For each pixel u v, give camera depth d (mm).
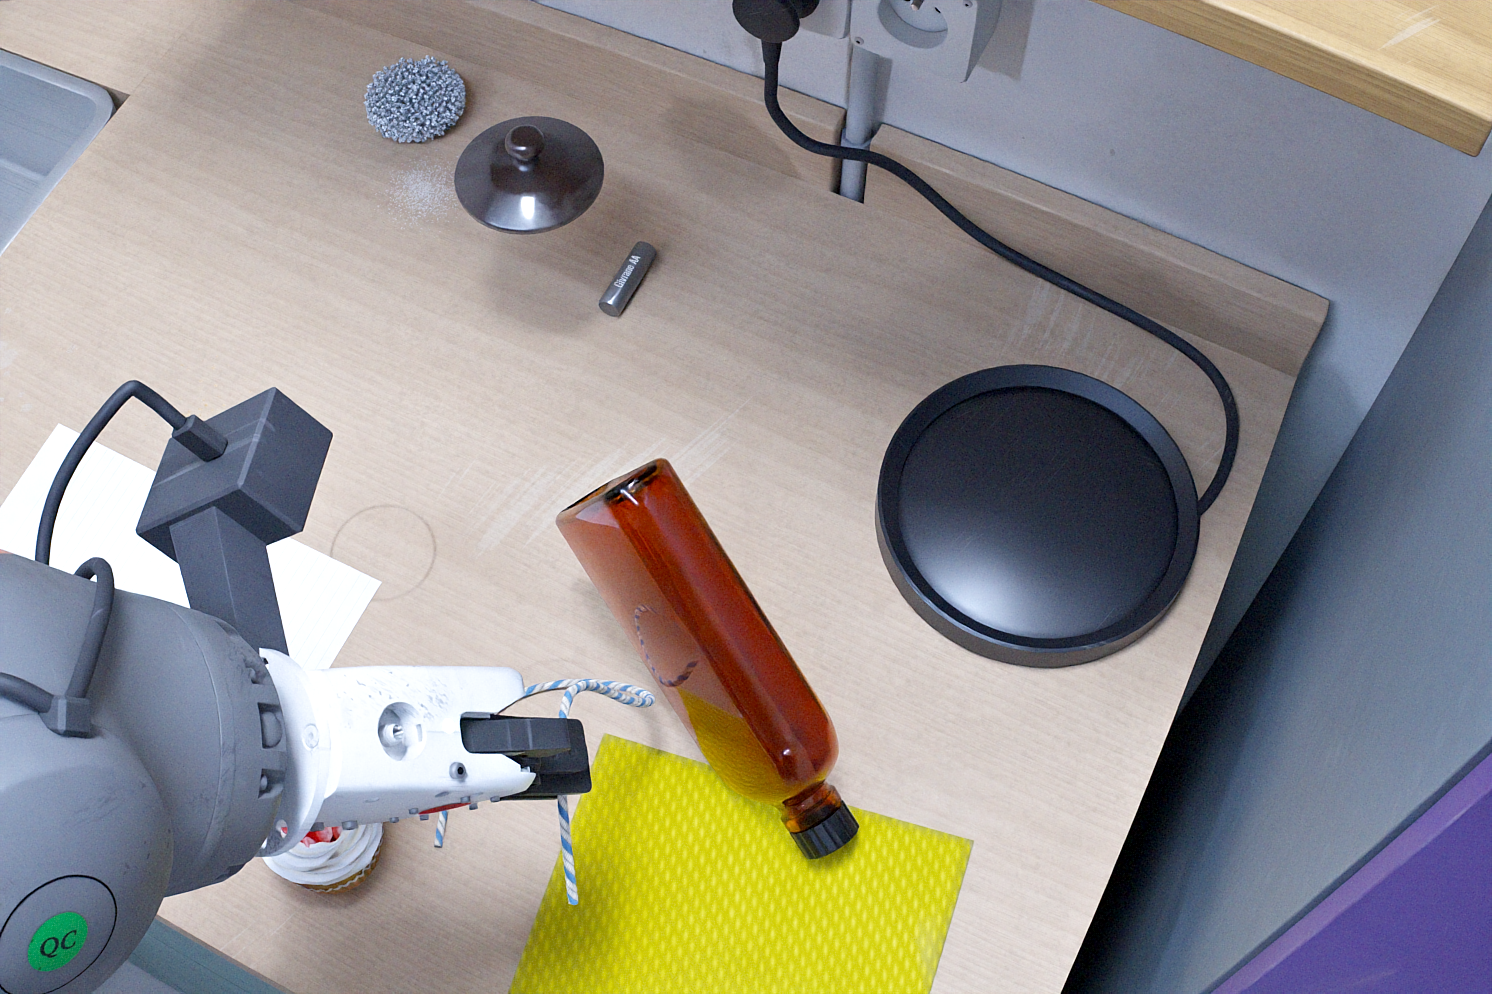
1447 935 544
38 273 1048
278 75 1128
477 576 950
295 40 1144
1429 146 846
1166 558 946
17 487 971
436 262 1053
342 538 960
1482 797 456
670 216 1071
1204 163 940
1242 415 1009
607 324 1032
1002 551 945
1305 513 1171
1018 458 974
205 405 1000
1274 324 992
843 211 1076
